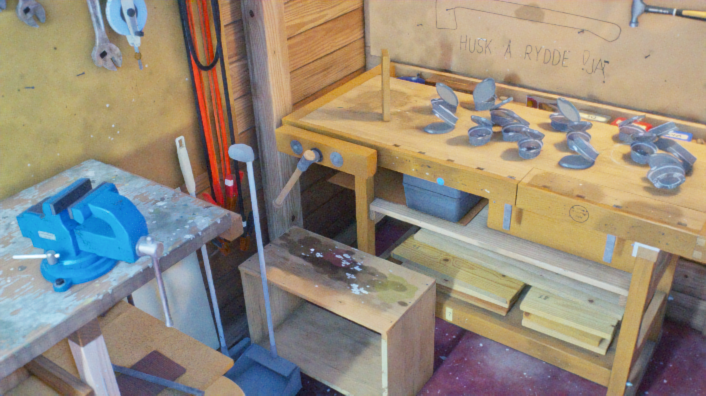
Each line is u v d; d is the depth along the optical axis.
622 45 2.197
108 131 1.760
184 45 1.888
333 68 2.677
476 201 2.220
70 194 1.253
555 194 1.808
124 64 1.744
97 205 1.216
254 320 2.374
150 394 1.639
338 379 2.265
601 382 2.027
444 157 2.009
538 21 2.324
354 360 2.337
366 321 1.996
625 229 1.732
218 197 2.129
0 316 1.215
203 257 2.149
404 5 2.604
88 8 1.618
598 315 2.103
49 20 1.547
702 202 1.747
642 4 2.081
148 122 1.858
